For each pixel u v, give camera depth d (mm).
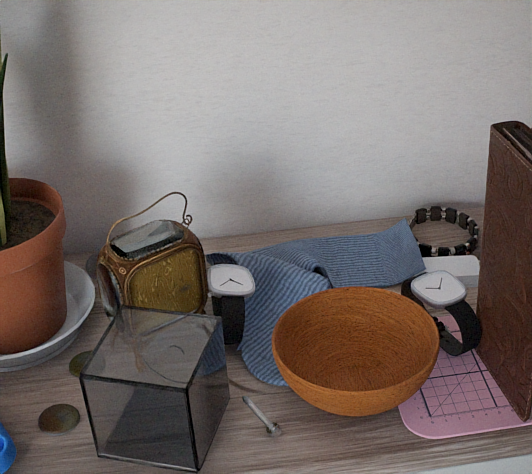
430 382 683
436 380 685
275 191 859
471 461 641
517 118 848
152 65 778
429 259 802
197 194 850
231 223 871
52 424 663
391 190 873
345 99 817
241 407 676
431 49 801
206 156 831
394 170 862
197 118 810
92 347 744
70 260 853
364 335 704
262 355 717
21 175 817
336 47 790
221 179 845
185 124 811
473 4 783
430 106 831
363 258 823
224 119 813
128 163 825
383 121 833
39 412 681
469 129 848
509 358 646
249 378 702
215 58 782
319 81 805
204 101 802
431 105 830
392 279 792
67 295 796
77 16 747
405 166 861
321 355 696
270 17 768
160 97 795
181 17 759
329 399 611
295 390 633
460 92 827
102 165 822
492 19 792
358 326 706
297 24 774
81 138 806
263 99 808
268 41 780
